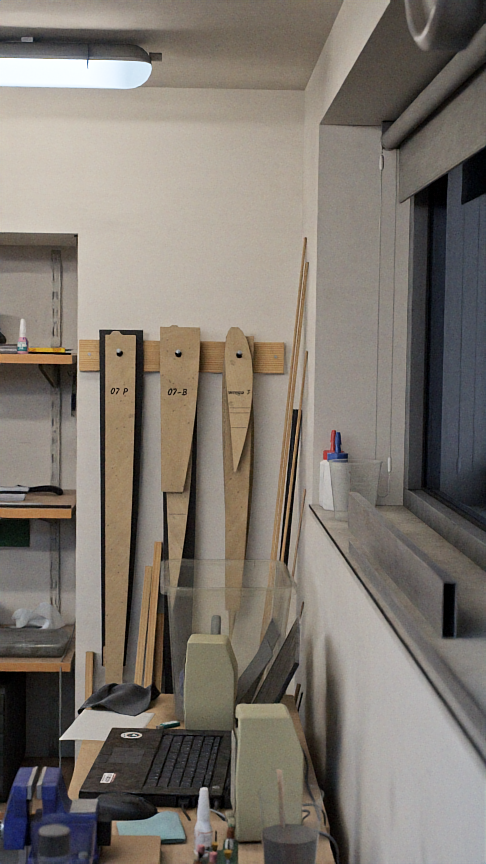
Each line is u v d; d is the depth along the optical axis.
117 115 3.297
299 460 3.322
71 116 3.294
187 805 2.245
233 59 2.954
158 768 2.398
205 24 2.630
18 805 1.854
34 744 3.873
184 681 2.652
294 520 3.378
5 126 3.291
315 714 2.814
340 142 2.902
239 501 3.326
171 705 2.894
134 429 3.321
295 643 2.380
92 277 3.322
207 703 2.648
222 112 3.304
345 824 2.250
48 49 2.749
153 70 3.088
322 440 2.944
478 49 1.889
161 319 3.334
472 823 1.242
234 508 3.326
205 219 3.320
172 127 3.303
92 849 1.867
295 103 3.308
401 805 1.659
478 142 2.039
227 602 3.341
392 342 2.876
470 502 2.963
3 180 3.299
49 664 3.384
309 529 3.014
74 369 3.804
